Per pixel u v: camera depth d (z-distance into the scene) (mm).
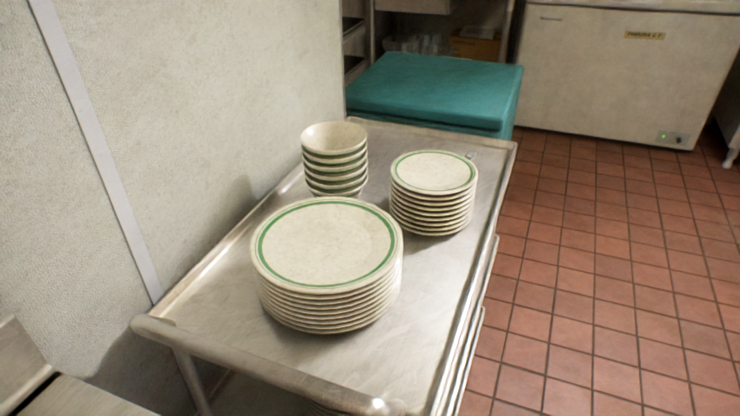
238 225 969
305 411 954
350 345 744
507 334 1782
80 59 617
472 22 3524
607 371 1637
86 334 721
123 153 714
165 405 940
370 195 1089
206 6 811
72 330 696
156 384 901
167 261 857
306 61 1176
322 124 1022
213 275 881
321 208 872
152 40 719
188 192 871
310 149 933
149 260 810
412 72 1681
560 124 3028
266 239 799
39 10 554
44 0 557
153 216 801
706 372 1626
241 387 1046
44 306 645
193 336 639
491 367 1662
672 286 1966
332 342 749
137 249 778
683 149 2916
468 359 1470
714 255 2114
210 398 1005
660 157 2841
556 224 2324
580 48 2737
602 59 2725
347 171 958
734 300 1893
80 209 665
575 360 1677
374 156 1238
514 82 1583
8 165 561
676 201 2463
